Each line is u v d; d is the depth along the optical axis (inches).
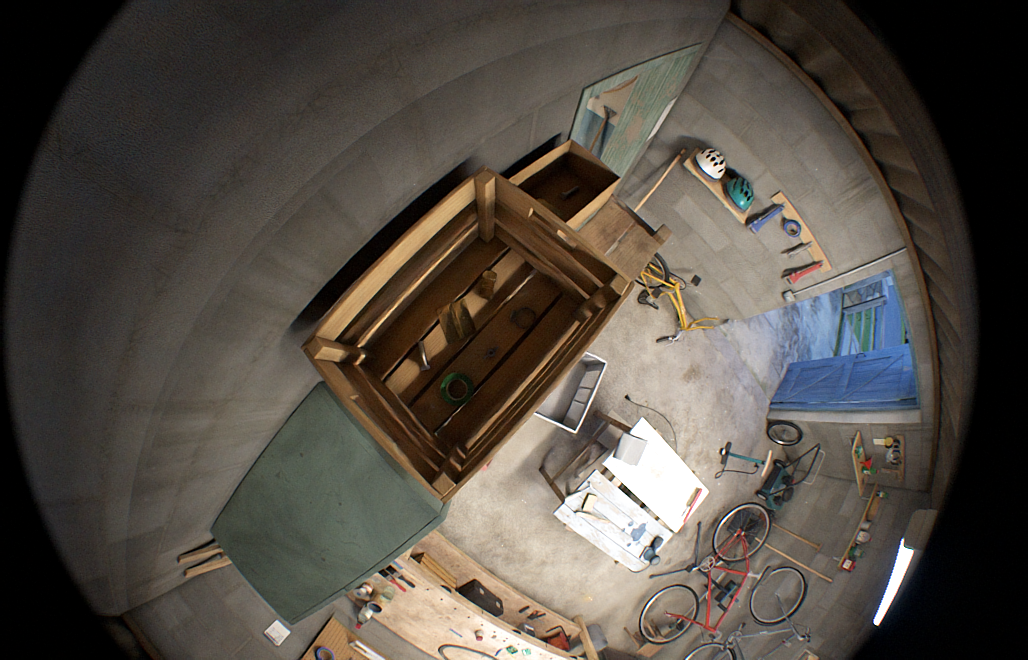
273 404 18.06
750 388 92.19
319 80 6.00
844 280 31.74
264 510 19.65
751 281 61.81
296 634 27.02
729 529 78.08
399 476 20.87
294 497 20.15
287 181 8.23
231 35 2.50
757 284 60.31
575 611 75.95
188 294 7.08
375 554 19.35
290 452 21.00
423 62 8.22
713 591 71.61
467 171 17.40
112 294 3.61
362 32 5.44
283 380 17.37
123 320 4.40
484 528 84.59
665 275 78.65
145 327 5.57
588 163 22.26
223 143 4.97
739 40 19.97
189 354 8.48
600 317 15.24
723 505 82.76
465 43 8.50
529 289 22.38
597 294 16.18
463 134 14.02
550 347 21.54
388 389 20.36
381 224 15.07
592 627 72.11
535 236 18.21
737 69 25.62
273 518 19.54
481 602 64.24
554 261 19.07
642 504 76.88
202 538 17.47
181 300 6.87
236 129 5.02
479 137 15.25
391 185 13.24
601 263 14.98
